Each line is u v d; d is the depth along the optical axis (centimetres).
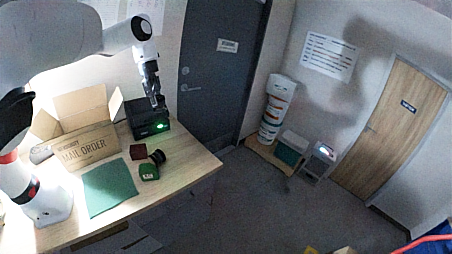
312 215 125.3
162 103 49.2
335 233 102.4
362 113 124.5
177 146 64.0
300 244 95.6
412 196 75.2
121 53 53.5
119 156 49.0
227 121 174.4
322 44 134.0
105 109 53.3
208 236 97.0
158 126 65.2
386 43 78.3
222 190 143.4
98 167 40.0
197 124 138.2
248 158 194.6
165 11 57.2
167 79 84.1
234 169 172.9
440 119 45.8
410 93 75.8
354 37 103.6
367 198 135.3
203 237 95.2
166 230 60.3
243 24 110.8
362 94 119.2
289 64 175.6
